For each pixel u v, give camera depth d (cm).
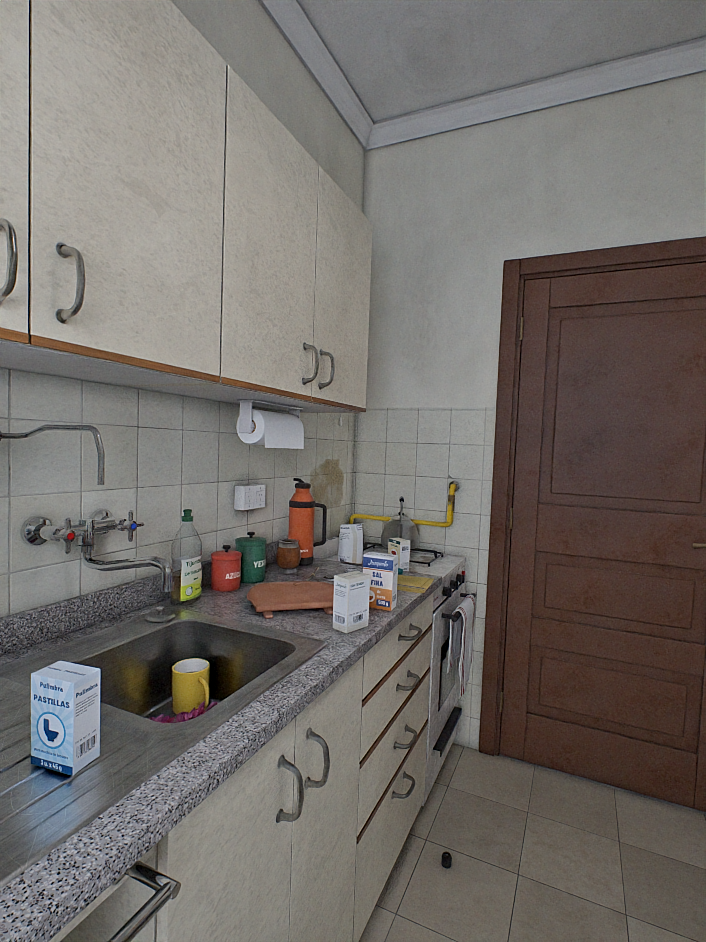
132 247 83.7
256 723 75.2
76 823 53.9
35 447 100.6
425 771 175.6
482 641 218.1
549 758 208.0
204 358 100.9
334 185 146.5
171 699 113.8
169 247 91.0
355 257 162.0
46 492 103.2
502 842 168.6
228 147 103.9
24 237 67.8
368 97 208.5
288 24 168.0
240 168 107.8
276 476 180.7
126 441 120.5
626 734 196.8
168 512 134.1
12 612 98.3
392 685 135.0
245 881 76.4
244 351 112.5
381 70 193.3
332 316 149.9
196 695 107.4
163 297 90.4
